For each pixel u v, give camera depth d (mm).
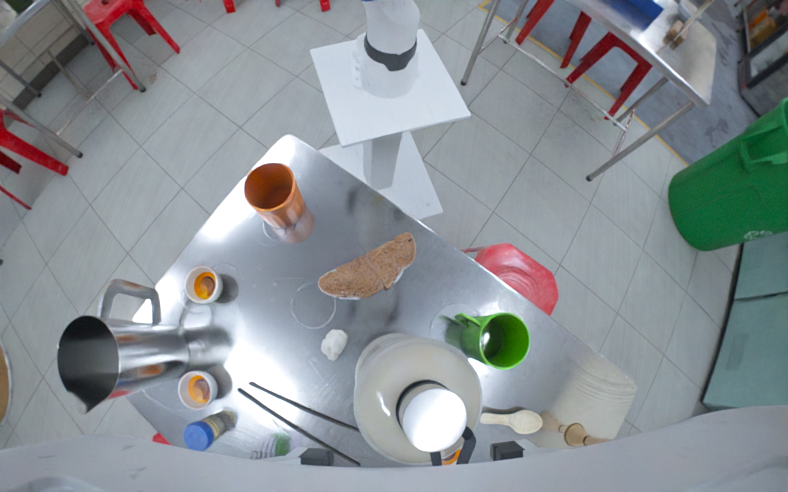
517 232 1403
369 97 769
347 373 506
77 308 1140
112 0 1084
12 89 1237
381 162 1141
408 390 276
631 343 1311
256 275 534
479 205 1420
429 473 64
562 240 1413
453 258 569
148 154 1361
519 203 1441
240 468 64
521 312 554
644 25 847
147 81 1472
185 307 507
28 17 711
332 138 1448
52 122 1366
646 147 1627
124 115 1407
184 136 1398
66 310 1129
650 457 51
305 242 556
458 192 1428
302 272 542
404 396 265
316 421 481
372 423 277
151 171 1338
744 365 1077
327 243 558
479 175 1459
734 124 1840
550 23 1830
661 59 803
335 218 571
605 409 516
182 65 1512
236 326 508
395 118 758
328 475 64
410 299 545
